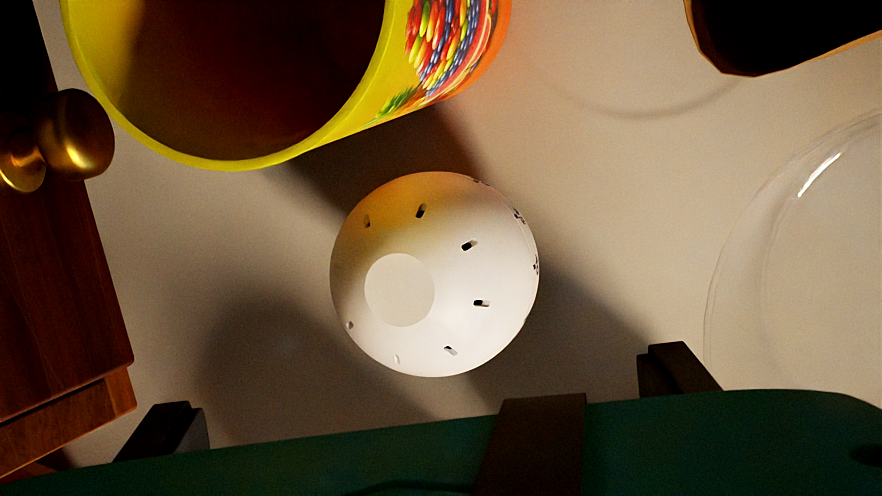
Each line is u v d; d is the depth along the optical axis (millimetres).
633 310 399
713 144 384
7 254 316
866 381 381
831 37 369
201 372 448
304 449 129
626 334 401
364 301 348
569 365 408
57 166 313
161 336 450
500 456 112
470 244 350
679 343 198
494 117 403
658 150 389
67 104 312
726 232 387
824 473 108
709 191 386
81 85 444
